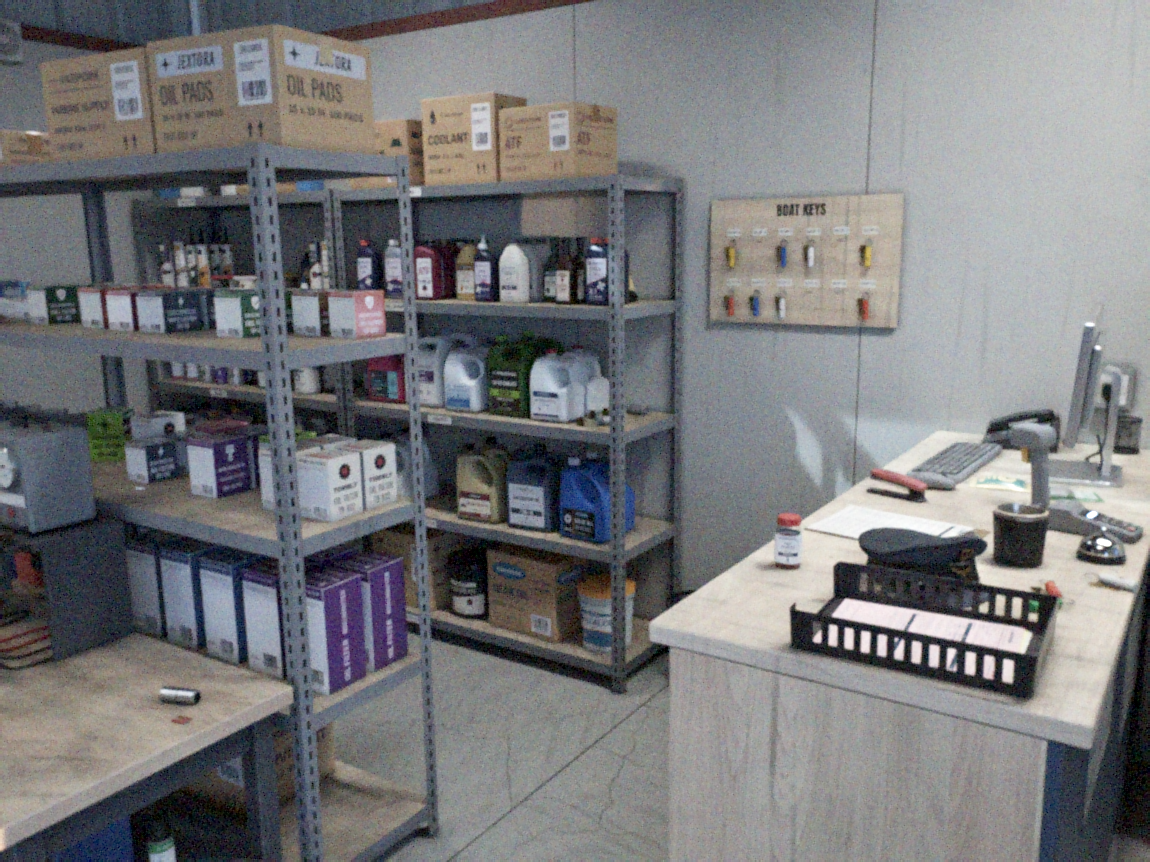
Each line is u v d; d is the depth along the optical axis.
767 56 3.263
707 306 3.539
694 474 3.688
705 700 1.580
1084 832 1.670
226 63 2.142
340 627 2.382
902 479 2.324
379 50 4.180
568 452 3.996
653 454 3.773
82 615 2.408
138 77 2.326
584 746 3.151
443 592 4.075
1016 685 1.340
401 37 4.102
